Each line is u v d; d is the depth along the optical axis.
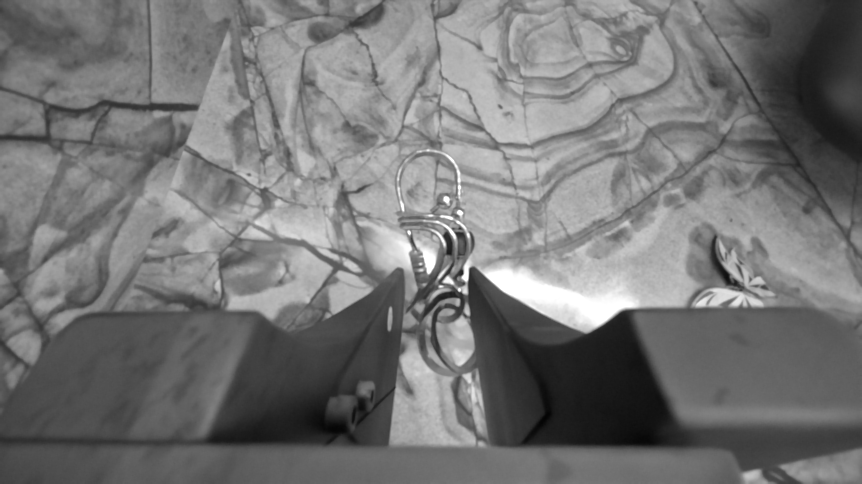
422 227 0.139
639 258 0.334
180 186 0.319
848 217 0.353
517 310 0.091
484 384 0.116
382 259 0.320
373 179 0.330
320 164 0.330
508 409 0.082
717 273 0.336
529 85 0.354
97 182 0.248
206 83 0.332
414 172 0.334
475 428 0.304
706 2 0.380
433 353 0.311
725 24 0.377
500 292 0.107
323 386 0.055
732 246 0.341
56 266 0.234
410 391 0.305
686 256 0.337
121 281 0.290
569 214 0.336
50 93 0.205
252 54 0.342
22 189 0.203
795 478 0.313
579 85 0.357
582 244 0.333
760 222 0.346
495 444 0.102
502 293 0.106
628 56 0.365
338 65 0.345
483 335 0.112
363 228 0.323
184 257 0.310
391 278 0.126
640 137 0.352
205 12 0.309
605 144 0.349
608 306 0.326
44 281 0.228
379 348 0.094
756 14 0.381
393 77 0.347
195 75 0.316
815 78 0.313
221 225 0.316
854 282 0.343
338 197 0.326
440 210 0.330
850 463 0.317
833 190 0.356
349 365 0.066
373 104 0.341
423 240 0.325
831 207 0.353
